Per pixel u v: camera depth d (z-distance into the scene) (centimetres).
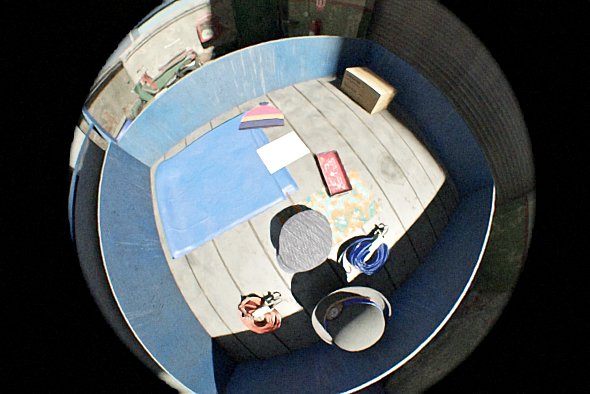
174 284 44.3
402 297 43.1
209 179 62.7
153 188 59.8
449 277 30.0
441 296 26.0
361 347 21.3
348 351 29.9
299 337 43.9
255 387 15.3
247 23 155.7
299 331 45.1
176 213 55.4
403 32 58.3
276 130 71.8
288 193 62.5
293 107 77.2
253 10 123.7
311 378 20.2
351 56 75.1
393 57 60.2
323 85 85.2
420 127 80.2
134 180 44.3
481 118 45.0
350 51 70.0
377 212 61.6
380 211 62.0
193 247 52.7
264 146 68.5
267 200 61.2
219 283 49.8
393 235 58.9
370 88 65.1
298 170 65.8
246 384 16.7
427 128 74.7
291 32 169.5
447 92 69.7
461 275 24.7
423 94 61.3
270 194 62.0
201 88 50.9
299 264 44.6
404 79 66.8
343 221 60.0
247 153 67.1
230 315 45.4
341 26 98.4
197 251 53.1
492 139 40.9
